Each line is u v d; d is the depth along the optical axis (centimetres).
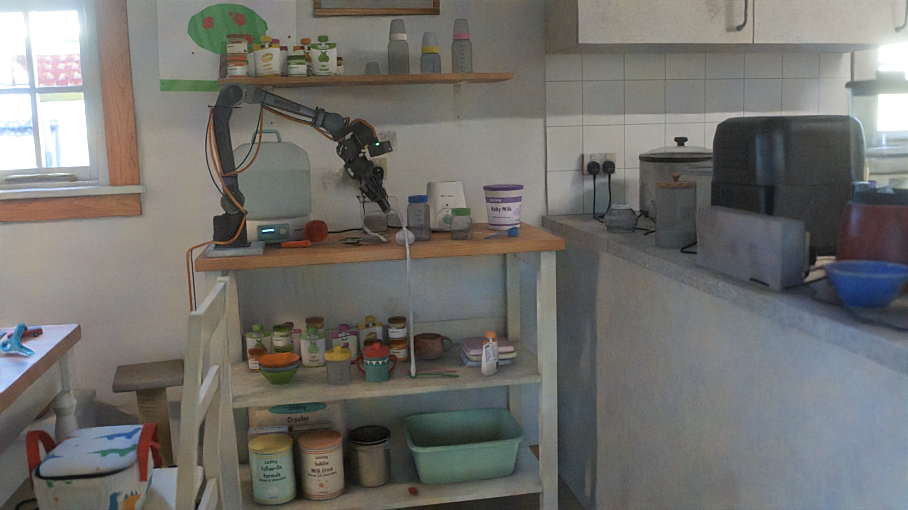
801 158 172.2
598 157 272.7
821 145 173.0
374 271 267.5
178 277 256.1
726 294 153.6
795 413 138.2
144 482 164.6
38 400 181.8
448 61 262.0
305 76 235.3
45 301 249.6
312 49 242.6
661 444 195.0
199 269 208.3
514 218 248.2
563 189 274.5
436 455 237.7
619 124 274.9
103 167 247.1
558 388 278.0
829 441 128.9
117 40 241.0
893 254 134.5
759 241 149.2
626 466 218.6
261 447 229.5
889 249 134.7
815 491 133.3
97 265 251.0
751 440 153.2
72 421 202.7
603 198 277.6
